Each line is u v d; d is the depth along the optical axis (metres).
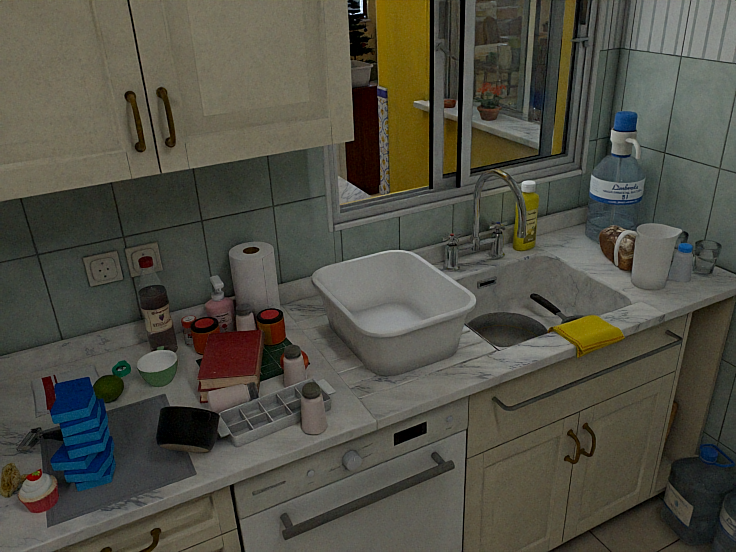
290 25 1.294
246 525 1.402
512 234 2.222
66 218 1.553
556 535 2.033
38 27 1.100
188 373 1.608
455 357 1.626
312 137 1.408
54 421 1.194
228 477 1.292
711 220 1.999
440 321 1.514
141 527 1.291
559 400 1.765
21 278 1.558
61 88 1.151
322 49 1.347
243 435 1.351
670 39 1.977
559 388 1.650
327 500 1.488
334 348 1.689
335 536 1.548
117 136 1.231
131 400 1.519
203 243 1.738
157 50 1.198
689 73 1.948
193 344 1.712
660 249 1.829
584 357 1.742
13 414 1.489
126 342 1.722
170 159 1.286
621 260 1.996
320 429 1.379
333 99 1.396
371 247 1.998
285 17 1.284
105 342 1.695
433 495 1.660
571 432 1.839
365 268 1.828
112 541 1.270
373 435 1.470
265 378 1.572
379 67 3.672
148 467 1.315
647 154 2.155
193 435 1.266
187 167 1.307
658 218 2.176
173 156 1.286
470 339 1.698
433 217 2.064
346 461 1.439
